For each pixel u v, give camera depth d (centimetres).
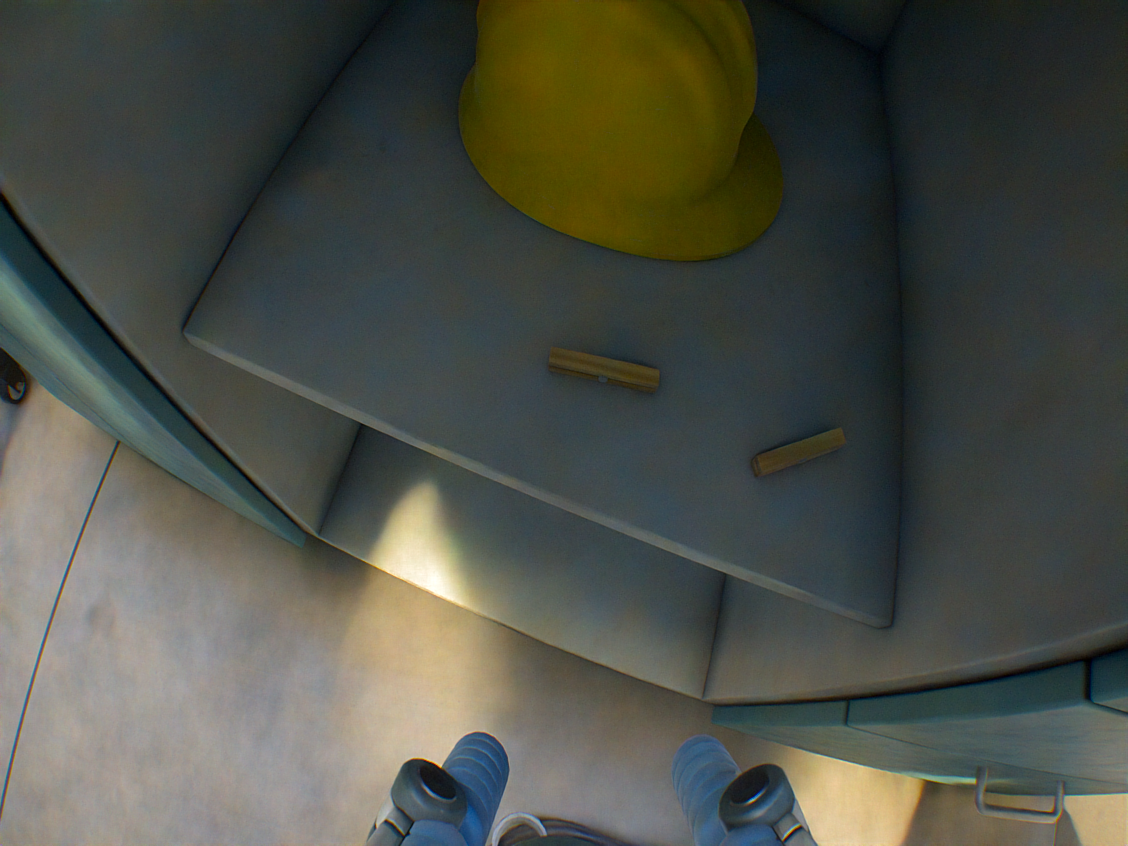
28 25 15.6
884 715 32.0
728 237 39.4
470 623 76.0
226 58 30.3
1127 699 14.7
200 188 32.2
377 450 72.1
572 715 72.9
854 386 37.2
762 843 7.9
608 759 71.1
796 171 44.3
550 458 33.4
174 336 33.6
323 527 67.9
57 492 74.5
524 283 37.5
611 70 31.2
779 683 45.7
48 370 46.8
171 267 31.6
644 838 67.7
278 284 36.0
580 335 36.5
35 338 34.0
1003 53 28.9
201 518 76.7
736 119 35.8
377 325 35.5
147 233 28.5
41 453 76.4
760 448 34.9
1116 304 17.7
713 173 37.9
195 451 41.8
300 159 40.1
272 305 35.4
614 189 36.7
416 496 70.5
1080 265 20.5
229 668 69.8
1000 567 23.0
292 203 38.5
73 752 61.1
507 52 33.7
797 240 41.4
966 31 34.4
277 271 36.3
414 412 33.6
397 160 40.6
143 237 28.2
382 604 75.7
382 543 68.0
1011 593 21.7
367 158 40.5
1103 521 16.7
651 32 30.1
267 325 34.8
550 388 35.0
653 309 37.7
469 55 45.7
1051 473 20.7
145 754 63.4
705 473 33.9
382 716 70.4
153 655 68.6
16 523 71.4
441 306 36.3
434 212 39.0
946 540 28.4
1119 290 17.5
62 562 70.8
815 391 36.7
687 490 33.5
